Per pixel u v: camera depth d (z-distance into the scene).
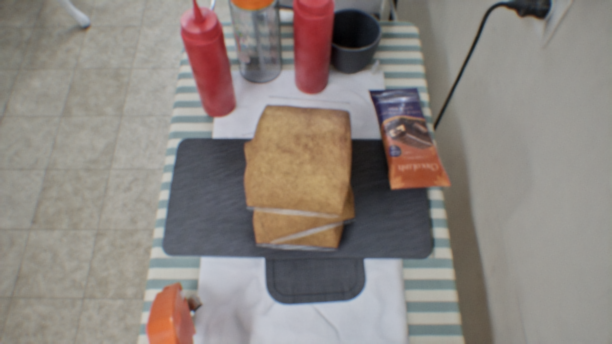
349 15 0.740
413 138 0.656
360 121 0.717
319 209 0.504
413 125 0.674
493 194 0.749
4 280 1.512
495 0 0.737
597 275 0.478
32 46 1.962
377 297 0.597
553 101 0.565
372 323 0.582
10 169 1.697
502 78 0.713
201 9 0.588
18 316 1.460
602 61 0.470
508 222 0.693
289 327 0.581
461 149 0.903
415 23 1.277
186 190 0.655
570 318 0.527
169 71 1.895
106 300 1.481
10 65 1.917
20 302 1.479
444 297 0.599
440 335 0.578
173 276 0.614
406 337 0.574
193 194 0.652
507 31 0.694
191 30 0.572
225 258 0.621
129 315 1.460
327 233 0.585
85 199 1.641
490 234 0.761
